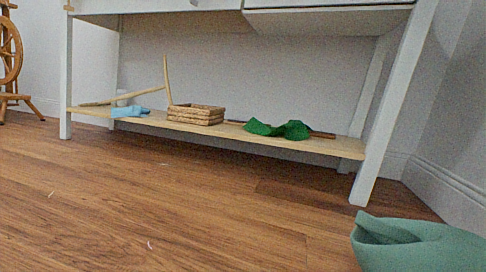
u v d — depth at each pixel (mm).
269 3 956
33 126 1826
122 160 1244
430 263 421
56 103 2225
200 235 681
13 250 565
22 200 784
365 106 1243
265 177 1178
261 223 769
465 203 810
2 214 700
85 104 1591
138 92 1525
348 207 933
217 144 1674
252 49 1490
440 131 1086
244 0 1021
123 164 1188
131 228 686
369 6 850
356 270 596
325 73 1361
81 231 654
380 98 1283
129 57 1846
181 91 1726
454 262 408
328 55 1341
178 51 1682
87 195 852
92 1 1280
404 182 1252
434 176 1017
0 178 925
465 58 1038
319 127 1420
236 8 1007
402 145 1281
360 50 1281
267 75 1483
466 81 994
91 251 583
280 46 1427
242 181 1101
